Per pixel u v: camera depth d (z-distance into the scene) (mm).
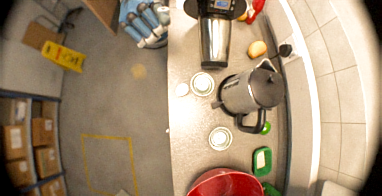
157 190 1218
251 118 473
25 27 813
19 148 619
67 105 1342
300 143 299
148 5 256
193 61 504
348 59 159
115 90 1392
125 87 1401
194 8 410
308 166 247
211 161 445
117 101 1373
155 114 1361
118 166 1250
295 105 335
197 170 438
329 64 219
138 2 237
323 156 226
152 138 1319
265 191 373
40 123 968
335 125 203
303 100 299
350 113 161
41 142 926
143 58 1460
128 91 1394
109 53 1467
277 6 347
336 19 166
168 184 1236
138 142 1307
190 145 454
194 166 441
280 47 354
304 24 281
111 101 1371
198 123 467
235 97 347
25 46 706
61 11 1414
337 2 149
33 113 1062
